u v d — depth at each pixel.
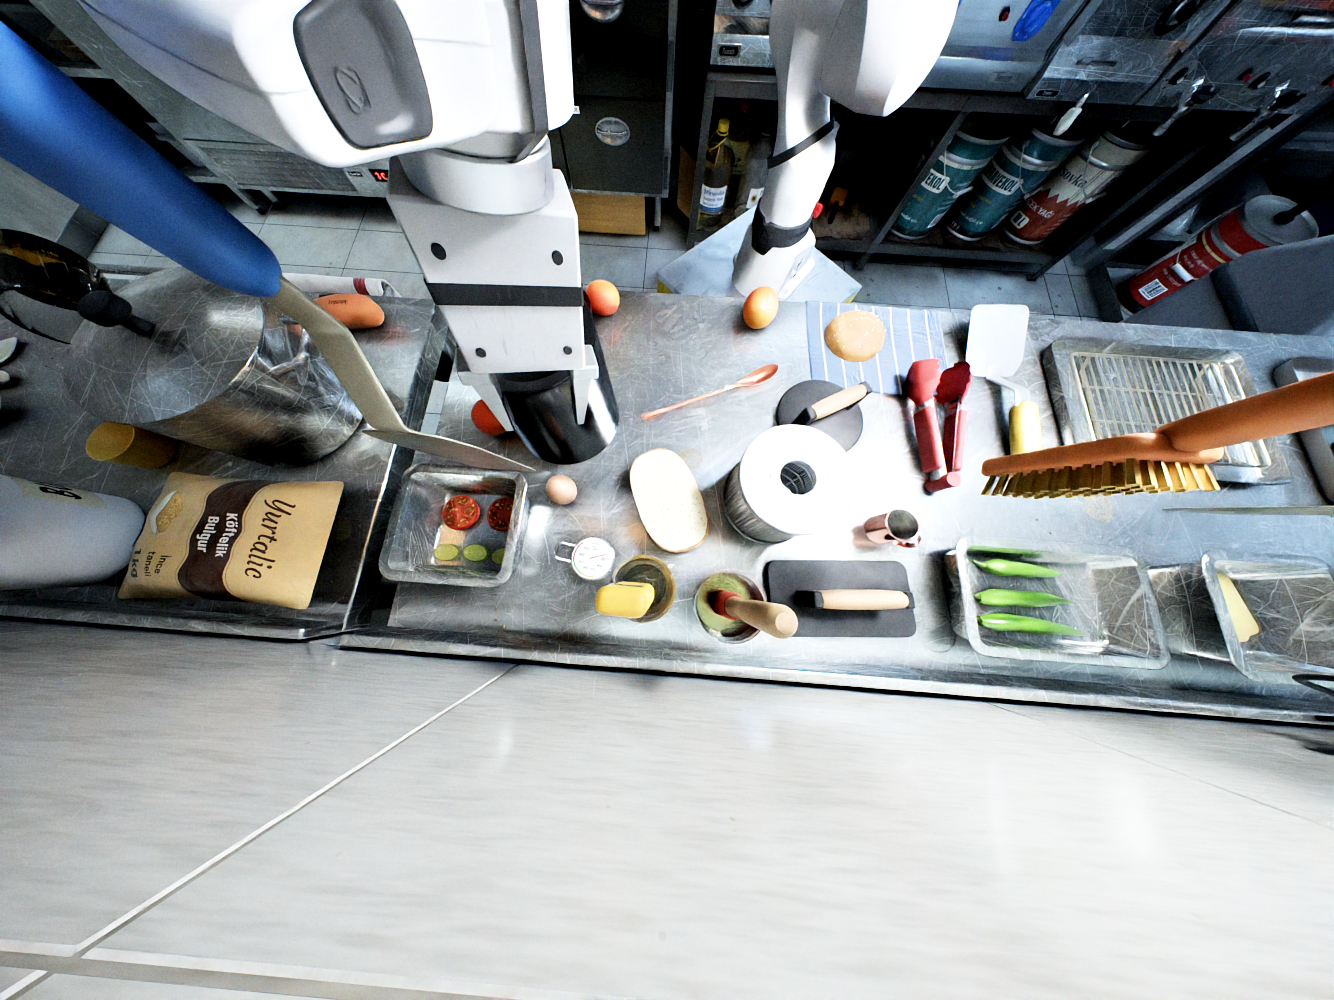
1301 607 0.369
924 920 0.105
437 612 0.404
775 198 0.535
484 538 0.425
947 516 0.437
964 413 0.431
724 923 0.099
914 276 1.637
